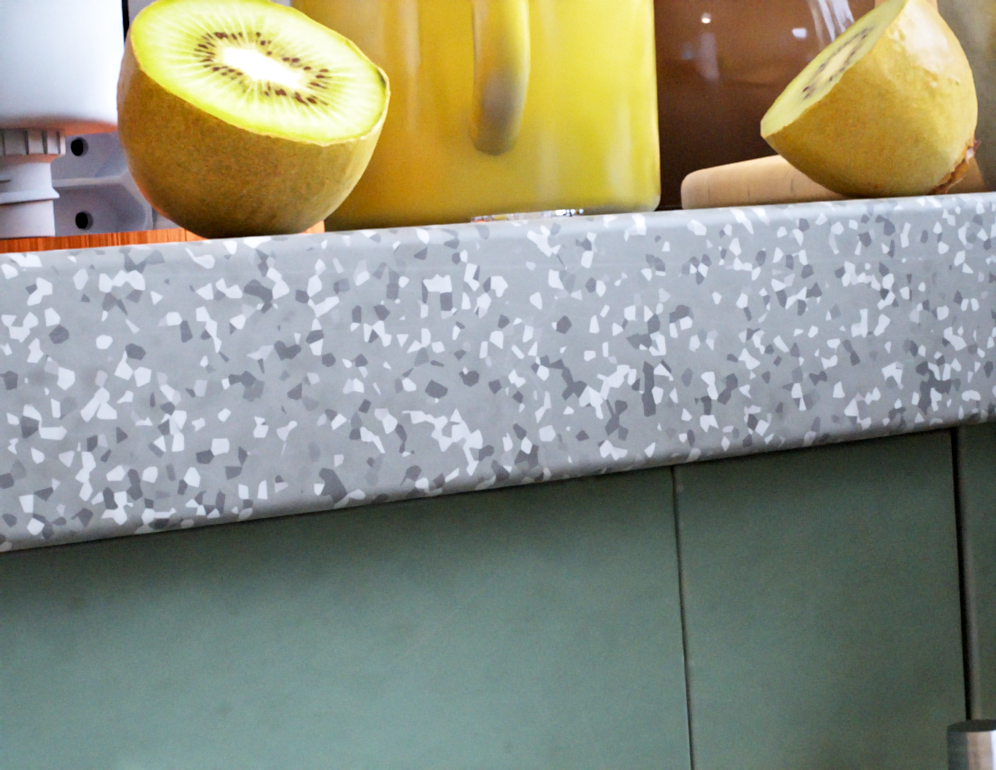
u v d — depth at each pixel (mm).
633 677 455
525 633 442
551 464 402
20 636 390
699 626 463
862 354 437
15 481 352
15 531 352
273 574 415
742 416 423
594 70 538
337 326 380
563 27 534
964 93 514
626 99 546
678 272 415
